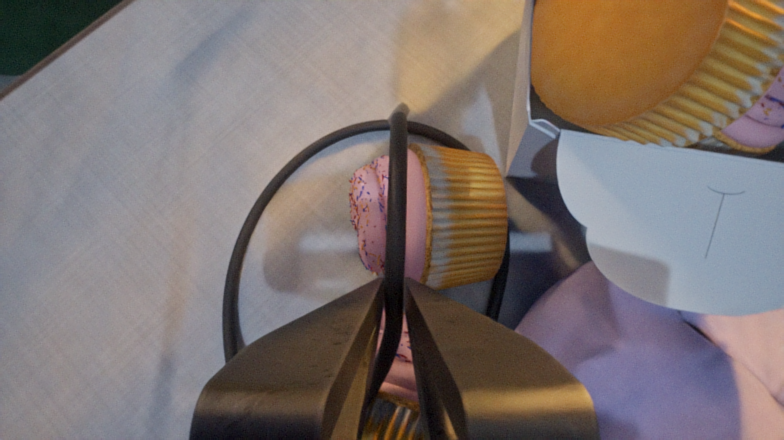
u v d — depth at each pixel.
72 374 0.206
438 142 0.237
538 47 0.138
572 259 0.220
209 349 0.209
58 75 0.247
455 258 0.171
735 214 0.137
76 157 0.234
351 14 0.258
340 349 0.087
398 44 0.253
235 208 0.227
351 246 0.222
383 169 0.173
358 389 0.113
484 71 0.248
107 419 0.200
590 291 0.185
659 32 0.110
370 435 0.147
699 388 0.168
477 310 0.213
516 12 0.258
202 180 0.231
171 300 0.215
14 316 0.212
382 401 0.147
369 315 0.113
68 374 0.206
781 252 0.138
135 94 0.244
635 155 0.137
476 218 0.168
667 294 0.143
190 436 0.068
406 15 0.258
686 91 0.109
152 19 0.257
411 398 0.149
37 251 0.221
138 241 0.222
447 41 0.253
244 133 0.238
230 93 0.244
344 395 0.085
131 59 0.250
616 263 0.143
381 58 0.250
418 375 0.118
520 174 0.214
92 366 0.206
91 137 0.237
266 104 0.243
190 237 0.223
